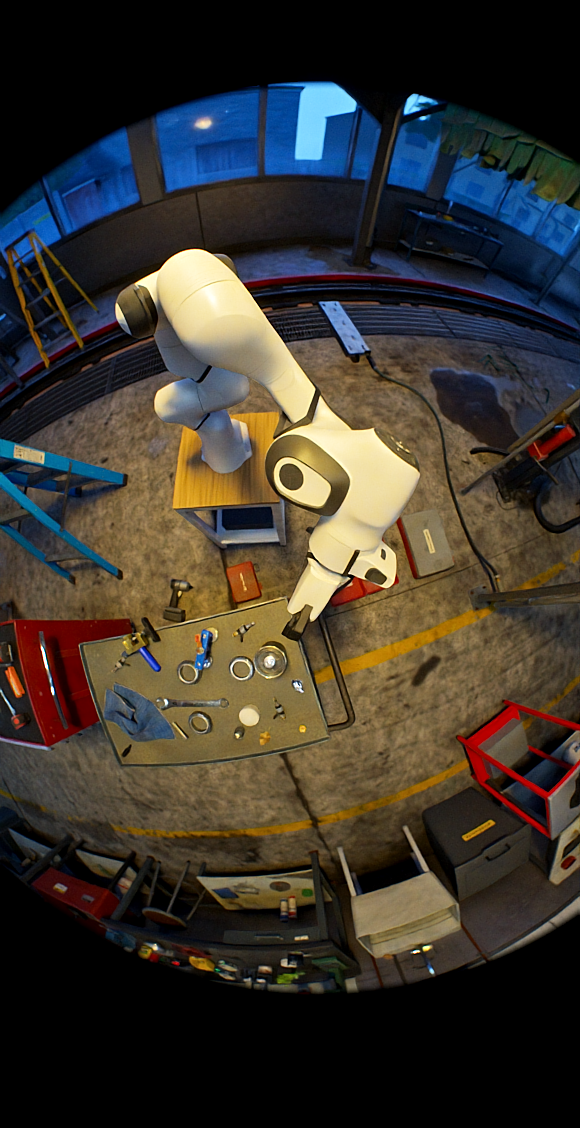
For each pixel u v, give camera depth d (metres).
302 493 0.310
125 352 1.990
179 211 1.661
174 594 1.498
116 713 0.607
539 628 1.688
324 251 2.752
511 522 1.868
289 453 0.293
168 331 0.390
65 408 1.793
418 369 2.152
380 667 1.551
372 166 1.136
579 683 1.597
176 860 0.988
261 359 0.321
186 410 0.598
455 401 2.100
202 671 0.706
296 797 1.291
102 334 2.019
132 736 0.569
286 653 0.711
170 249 2.226
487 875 0.600
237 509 1.393
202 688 0.693
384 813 1.286
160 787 1.198
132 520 1.622
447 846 0.861
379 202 1.668
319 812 1.268
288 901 0.832
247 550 1.649
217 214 1.933
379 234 2.764
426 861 1.098
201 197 1.564
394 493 0.292
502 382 2.276
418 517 1.683
